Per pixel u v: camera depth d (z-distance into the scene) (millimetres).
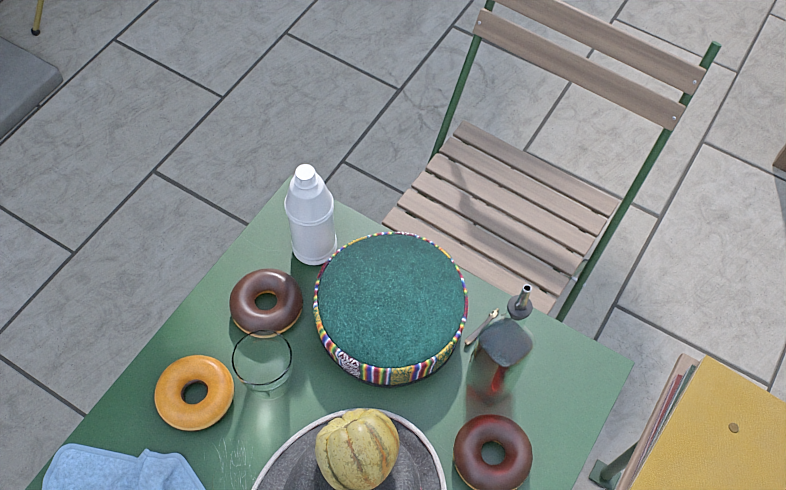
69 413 1762
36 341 1843
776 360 1884
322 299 1048
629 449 1543
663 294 1961
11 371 1804
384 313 1023
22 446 1722
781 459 1214
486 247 1471
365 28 2365
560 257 1466
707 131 2220
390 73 2282
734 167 2161
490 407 1065
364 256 1076
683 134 2208
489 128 2197
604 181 2121
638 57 1321
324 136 2164
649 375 1856
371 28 2365
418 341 1023
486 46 2348
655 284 1974
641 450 1306
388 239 1097
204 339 1099
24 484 1682
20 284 1912
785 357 1889
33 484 994
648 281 1978
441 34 2364
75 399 1778
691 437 1227
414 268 1061
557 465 1031
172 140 2137
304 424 1045
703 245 2035
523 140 2181
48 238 1979
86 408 1769
